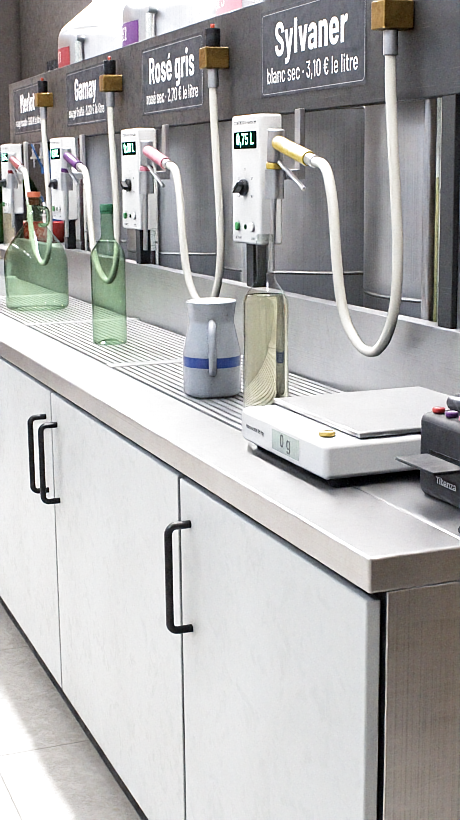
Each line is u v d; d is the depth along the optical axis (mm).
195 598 1823
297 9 2376
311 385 2351
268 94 2534
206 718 1820
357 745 1356
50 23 7100
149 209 3241
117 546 2194
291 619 1498
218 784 1794
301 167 2399
